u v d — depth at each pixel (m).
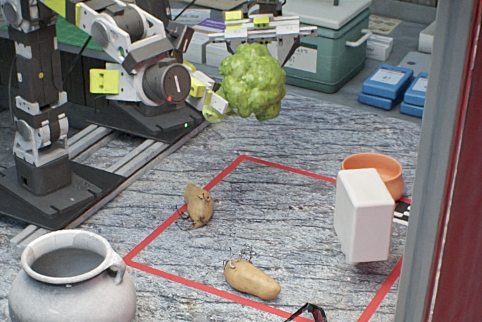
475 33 0.723
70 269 1.445
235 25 1.643
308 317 1.459
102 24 1.307
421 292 0.862
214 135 2.000
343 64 2.371
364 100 2.317
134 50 1.299
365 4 2.386
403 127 2.038
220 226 1.687
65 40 2.710
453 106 0.743
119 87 1.359
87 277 1.268
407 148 1.952
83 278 1.265
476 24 0.717
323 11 2.318
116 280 1.317
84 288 1.283
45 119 1.578
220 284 1.534
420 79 2.309
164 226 1.686
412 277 0.866
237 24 1.641
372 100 2.303
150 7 1.812
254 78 1.520
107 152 1.934
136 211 1.731
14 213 1.639
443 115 0.760
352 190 1.449
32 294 1.288
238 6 2.973
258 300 1.497
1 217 1.714
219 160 1.903
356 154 1.788
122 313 1.316
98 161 1.900
